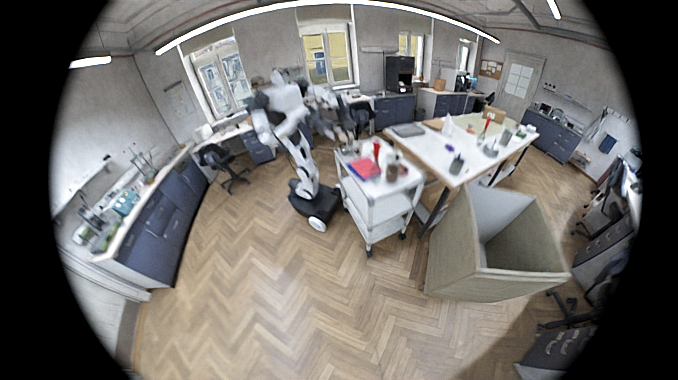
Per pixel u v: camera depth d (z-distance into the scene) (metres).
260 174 2.509
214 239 1.539
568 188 1.283
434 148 1.088
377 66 2.794
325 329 0.869
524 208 0.659
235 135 2.149
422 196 1.431
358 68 2.722
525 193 1.494
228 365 0.543
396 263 1.244
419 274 1.128
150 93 1.394
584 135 1.171
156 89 1.428
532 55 1.718
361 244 1.438
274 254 1.407
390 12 2.052
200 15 1.100
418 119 3.439
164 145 1.811
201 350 0.573
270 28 1.749
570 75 1.074
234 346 0.685
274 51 2.034
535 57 1.680
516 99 2.717
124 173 0.954
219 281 1.137
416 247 1.329
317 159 2.648
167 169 1.408
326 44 2.432
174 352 0.453
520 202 0.653
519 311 0.598
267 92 0.871
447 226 0.893
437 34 2.530
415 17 2.211
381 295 1.047
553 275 0.266
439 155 1.014
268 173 2.502
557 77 1.397
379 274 1.190
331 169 2.393
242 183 2.373
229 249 1.441
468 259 0.516
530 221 0.582
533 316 0.501
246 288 1.115
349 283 1.158
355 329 0.858
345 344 0.772
